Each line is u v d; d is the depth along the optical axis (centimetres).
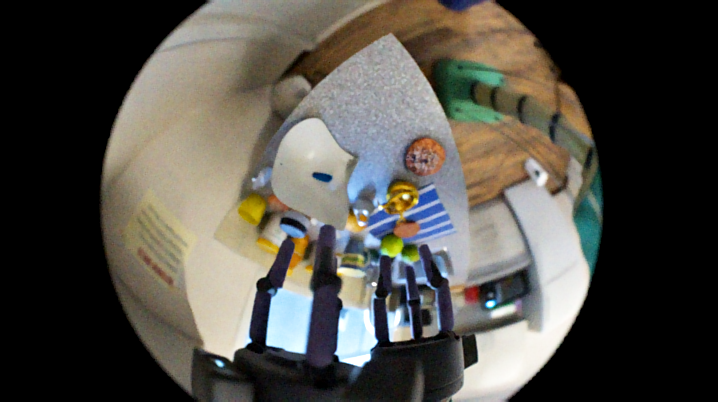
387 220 36.8
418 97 14.8
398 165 24.3
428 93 13.9
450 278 73.7
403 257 41.9
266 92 64.3
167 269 14.0
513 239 74.5
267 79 57.8
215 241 31.7
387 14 28.5
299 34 36.0
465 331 82.8
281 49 38.1
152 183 13.7
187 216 25.2
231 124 44.0
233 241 36.5
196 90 19.2
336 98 17.3
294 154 21.5
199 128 30.5
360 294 74.4
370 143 22.3
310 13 22.4
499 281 71.7
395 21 32.3
